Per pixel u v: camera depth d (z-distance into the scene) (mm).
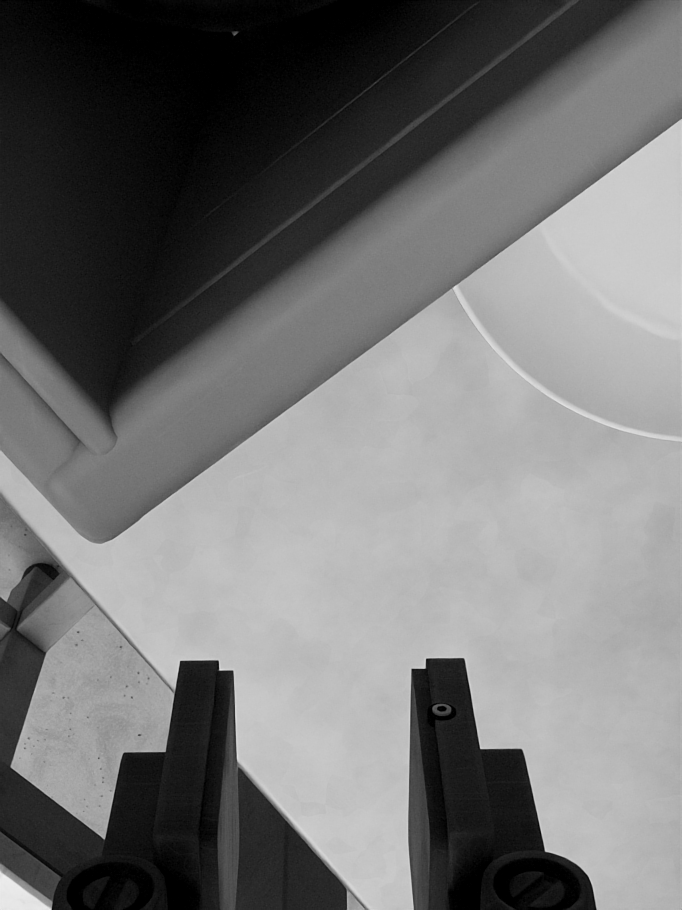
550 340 421
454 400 442
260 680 479
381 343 435
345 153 176
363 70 213
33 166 183
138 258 197
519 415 444
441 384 440
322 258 148
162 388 153
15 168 177
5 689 1222
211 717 190
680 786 497
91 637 1457
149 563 462
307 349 150
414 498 454
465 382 440
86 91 227
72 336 159
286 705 482
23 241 164
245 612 469
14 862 490
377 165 159
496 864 167
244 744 488
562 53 144
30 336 150
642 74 140
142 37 289
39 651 1302
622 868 510
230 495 453
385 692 481
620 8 142
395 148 160
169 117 266
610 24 141
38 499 453
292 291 149
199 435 154
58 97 211
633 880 512
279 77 268
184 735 186
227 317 152
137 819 184
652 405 426
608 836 504
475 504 455
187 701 193
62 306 162
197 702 192
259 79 286
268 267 156
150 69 277
